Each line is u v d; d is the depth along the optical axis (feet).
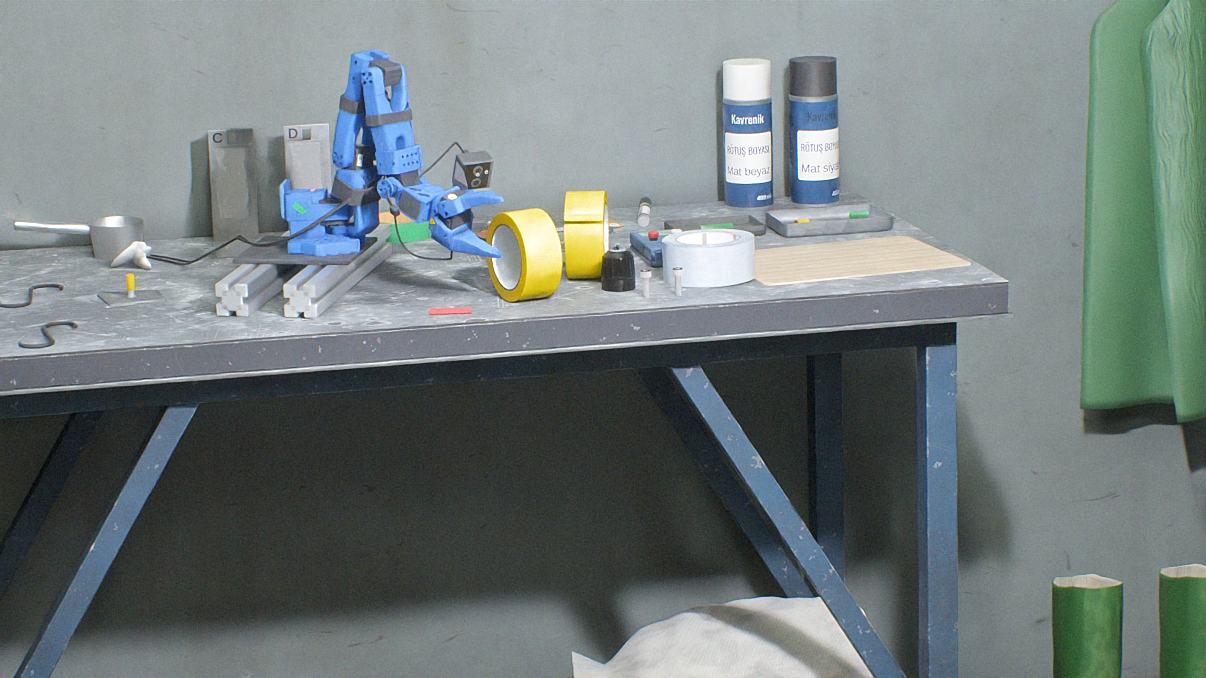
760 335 14.098
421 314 13.993
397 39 15.720
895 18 16.198
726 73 15.809
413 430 16.108
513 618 16.399
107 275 14.912
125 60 15.479
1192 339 16.273
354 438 16.056
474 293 14.351
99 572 13.910
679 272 14.169
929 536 14.626
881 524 16.698
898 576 16.772
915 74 16.275
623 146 16.045
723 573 16.577
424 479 16.167
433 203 14.095
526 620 16.414
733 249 14.314
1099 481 16.894
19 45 15.366
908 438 16.638
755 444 16.479
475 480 16.221
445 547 16.256
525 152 15.953
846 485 16.619
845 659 15.118
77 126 15.493
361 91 14.243
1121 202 16.293
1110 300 16.376
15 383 13.504
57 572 15.886
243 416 15.923
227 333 13.756
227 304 14.031
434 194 14.176
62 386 13.539
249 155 15.478
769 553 16.267
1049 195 16.539
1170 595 16.127
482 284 14.519
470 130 15.877
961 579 16.845
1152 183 16.222
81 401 13.741
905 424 16.620
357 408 16.030
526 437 16.231
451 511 16.227
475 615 16.355
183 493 15.937
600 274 14.477
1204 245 16.254
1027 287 16.610
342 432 16.038
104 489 15.854
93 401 13.751
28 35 15.366
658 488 16.421
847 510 16.646
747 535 16.226
